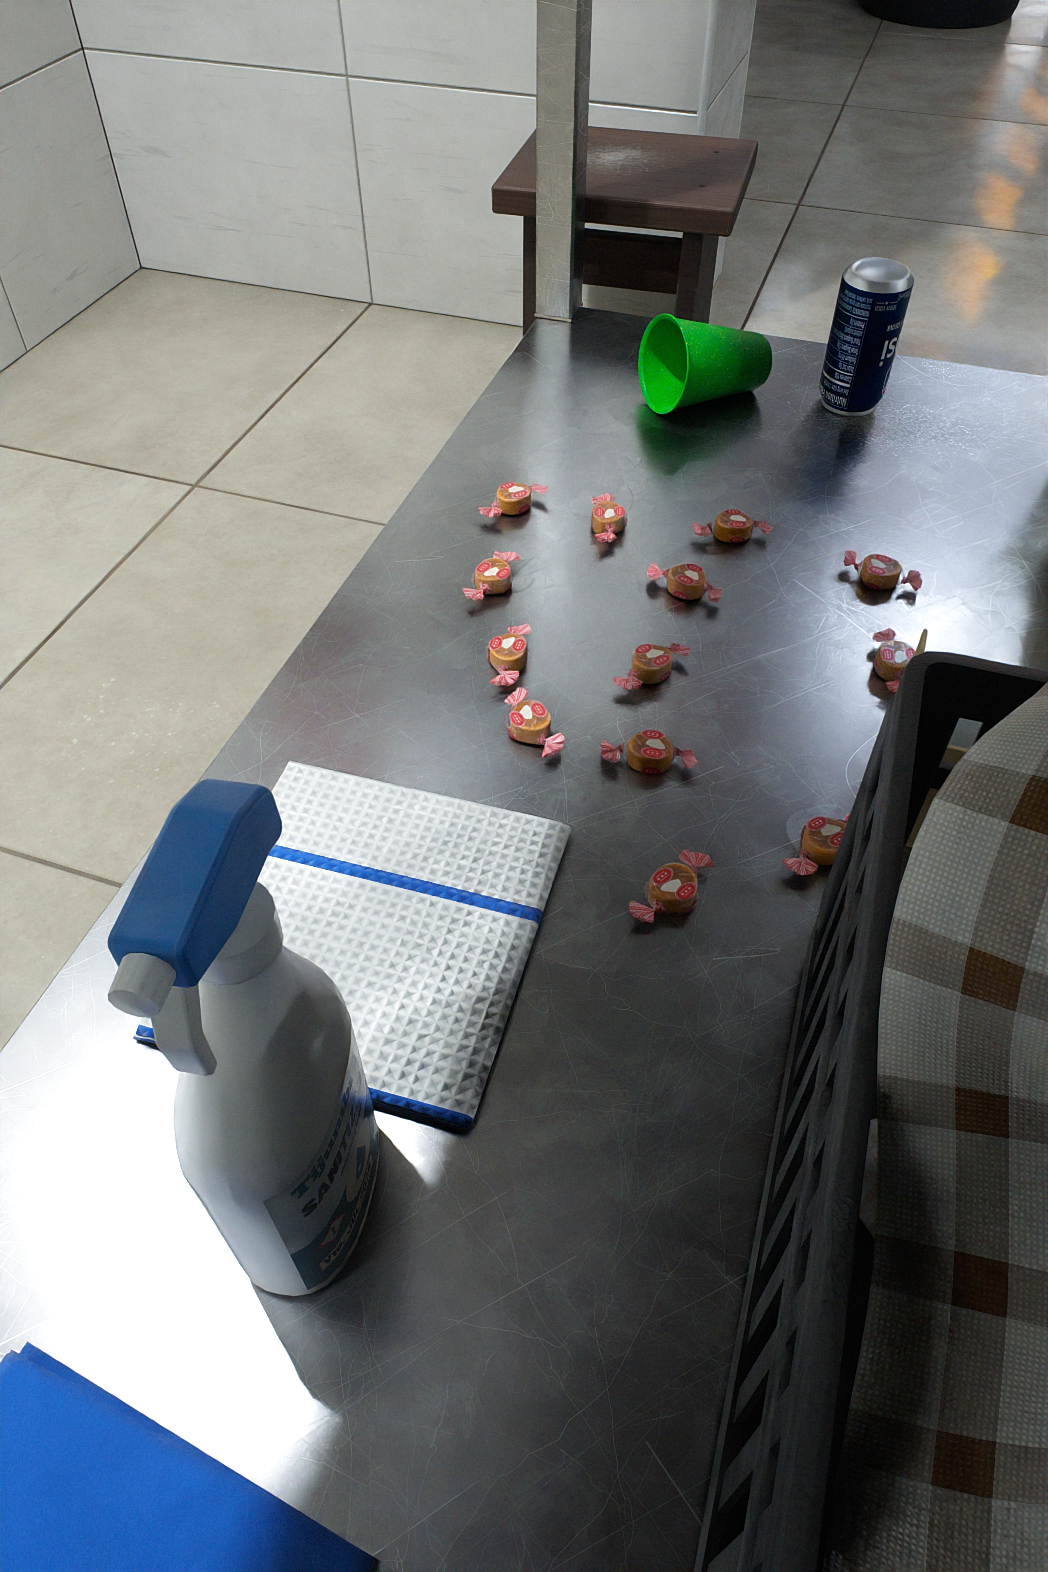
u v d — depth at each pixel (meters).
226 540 1.172
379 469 1.262
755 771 0.700
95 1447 0.441
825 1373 0.269
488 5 1.225
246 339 1.477
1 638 1.067
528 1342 0.476
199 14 1.337
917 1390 0.291
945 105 2.091
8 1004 0.794
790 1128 0.480
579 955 0.608
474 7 1.231
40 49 1.353
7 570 1.139
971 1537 0.255
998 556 0.849
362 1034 0.564
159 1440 0.442
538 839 0.650
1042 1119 0.311
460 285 1.478
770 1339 0.368
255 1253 0.443
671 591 0.817
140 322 1.513
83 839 0.897
